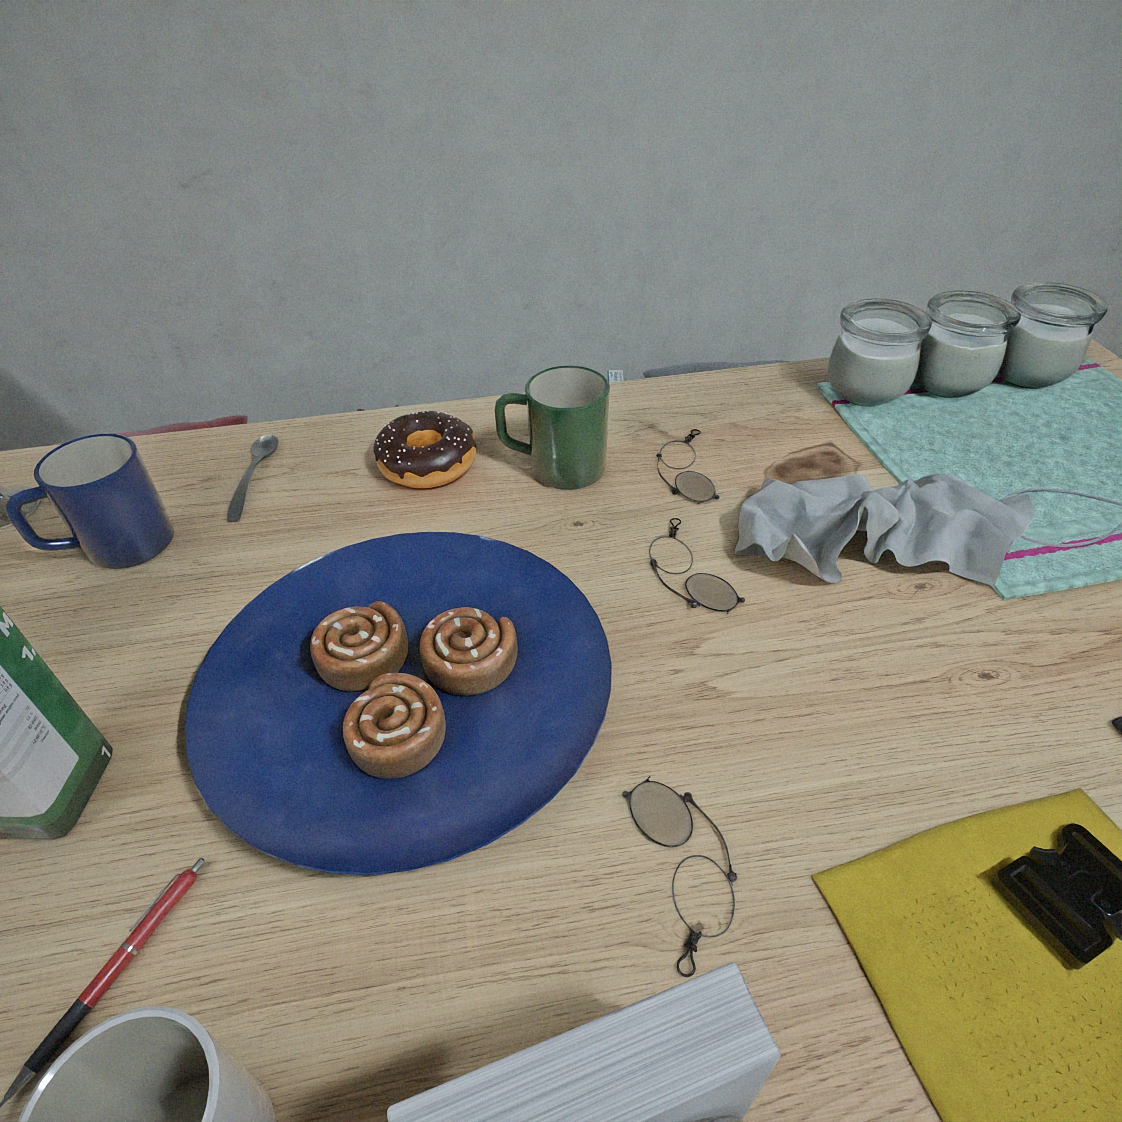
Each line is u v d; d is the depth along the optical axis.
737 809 0.505
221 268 1.272
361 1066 0.405
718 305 1.474
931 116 1.303
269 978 0.438
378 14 1.078
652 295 1.436
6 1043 0.418
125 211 1.192
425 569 0.658
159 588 0.670
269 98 1.123
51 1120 0.327
